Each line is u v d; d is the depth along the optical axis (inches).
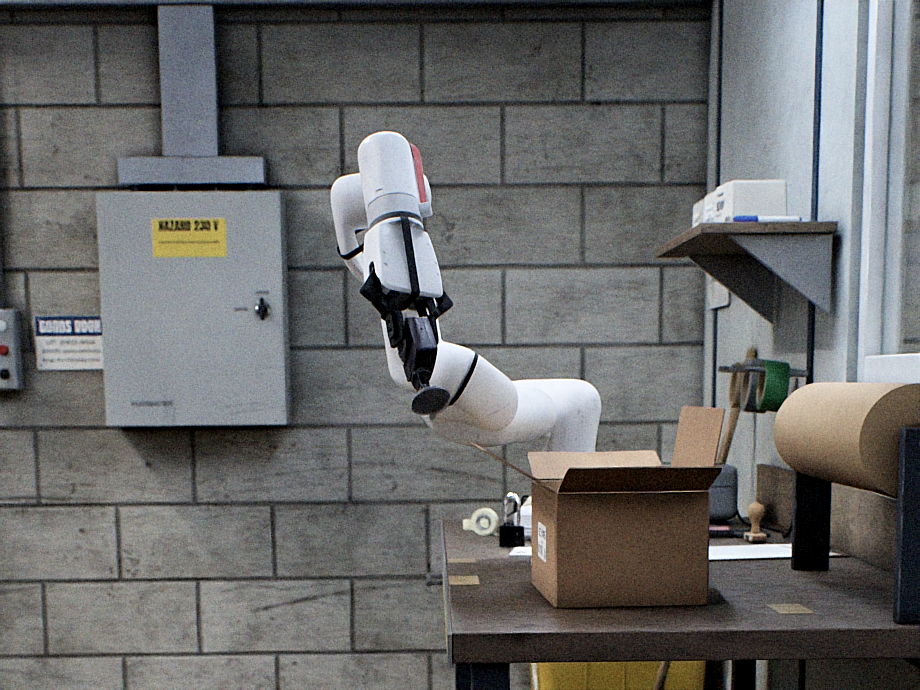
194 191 187.94
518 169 188.09
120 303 183.30
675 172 188.43
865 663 121.71
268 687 197.74
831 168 130.36
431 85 186.40
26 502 193.55
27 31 184.77
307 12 184.85
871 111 121.51
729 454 176.16
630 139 187.73
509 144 187.60
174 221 181.89
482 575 110.74
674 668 178.30
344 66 185.89
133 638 196.48
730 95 173.45
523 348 191.55
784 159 147.49
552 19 185.55
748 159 164.04
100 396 191.63
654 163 188.22
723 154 177.88
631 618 90.13
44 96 185.93
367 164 91.87
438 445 193.18
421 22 185.38
